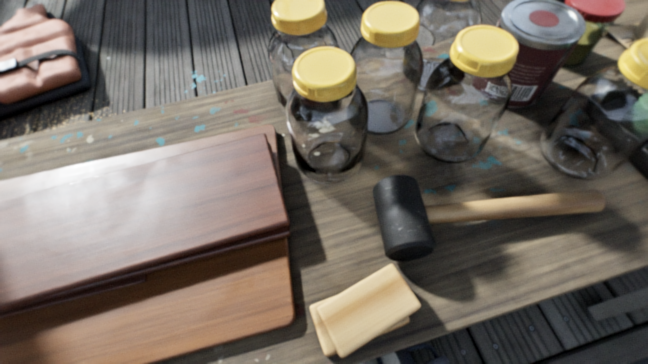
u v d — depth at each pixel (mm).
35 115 954
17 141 546
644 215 439
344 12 1163
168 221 411
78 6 1243
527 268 408
